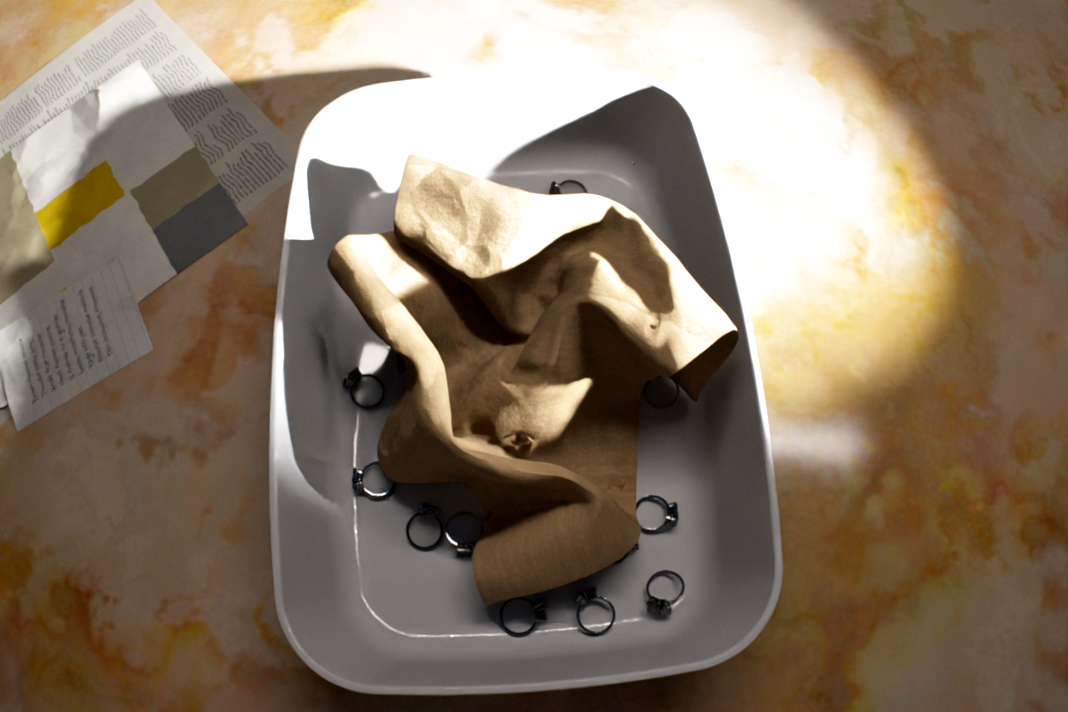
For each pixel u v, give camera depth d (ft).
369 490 1.385
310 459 1.305
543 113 1.594
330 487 1.347
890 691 1.248
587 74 1.528
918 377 1.503
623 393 1.430
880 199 1.683
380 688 1.059
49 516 1.367
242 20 1.918
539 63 1.832
